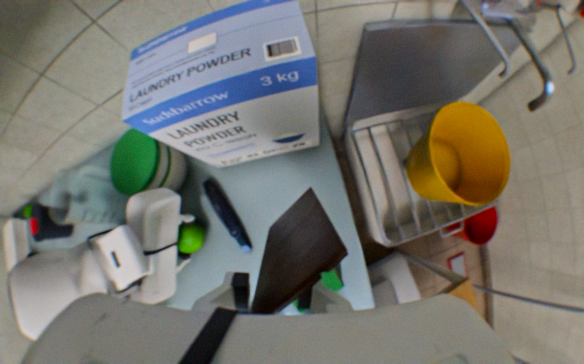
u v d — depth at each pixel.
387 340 0.071
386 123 0.763
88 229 0.451
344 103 0.663
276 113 0.254
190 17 0.244
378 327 0.078
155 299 0.303
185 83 0.174
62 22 0.136
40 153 0.338
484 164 0.557
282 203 0.404
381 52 0.410
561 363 0.310
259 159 0.420
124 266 0.200
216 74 0.172
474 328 0.067
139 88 0.182
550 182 0.548
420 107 0.774
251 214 0.408
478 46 0.398
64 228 0.423
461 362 0.054
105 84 0.288
